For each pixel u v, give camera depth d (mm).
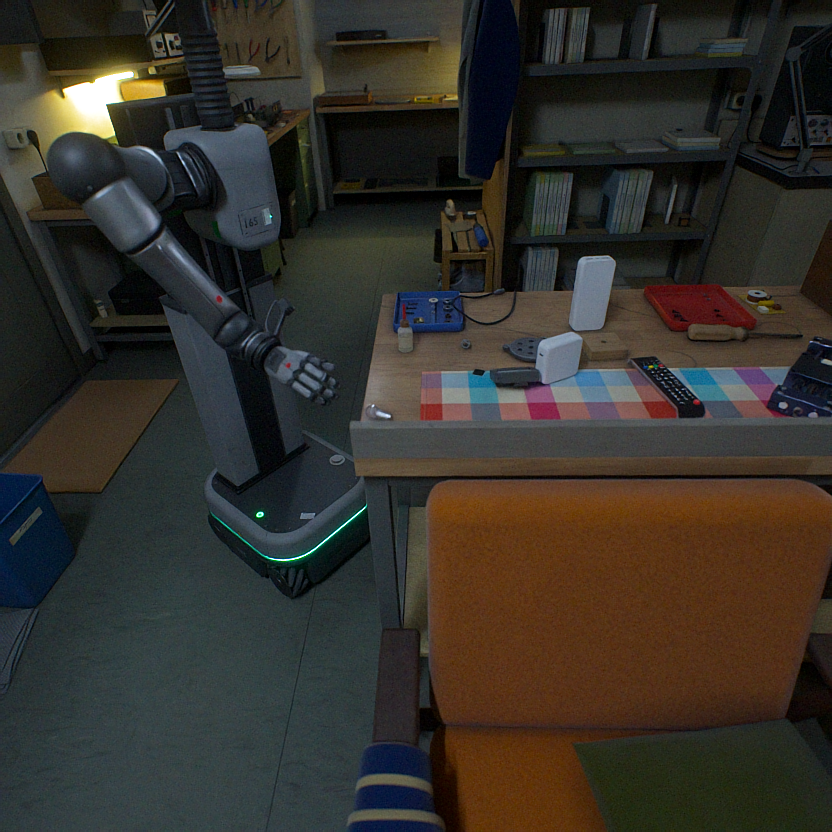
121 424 2279
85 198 696
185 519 1836
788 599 756
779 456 800
